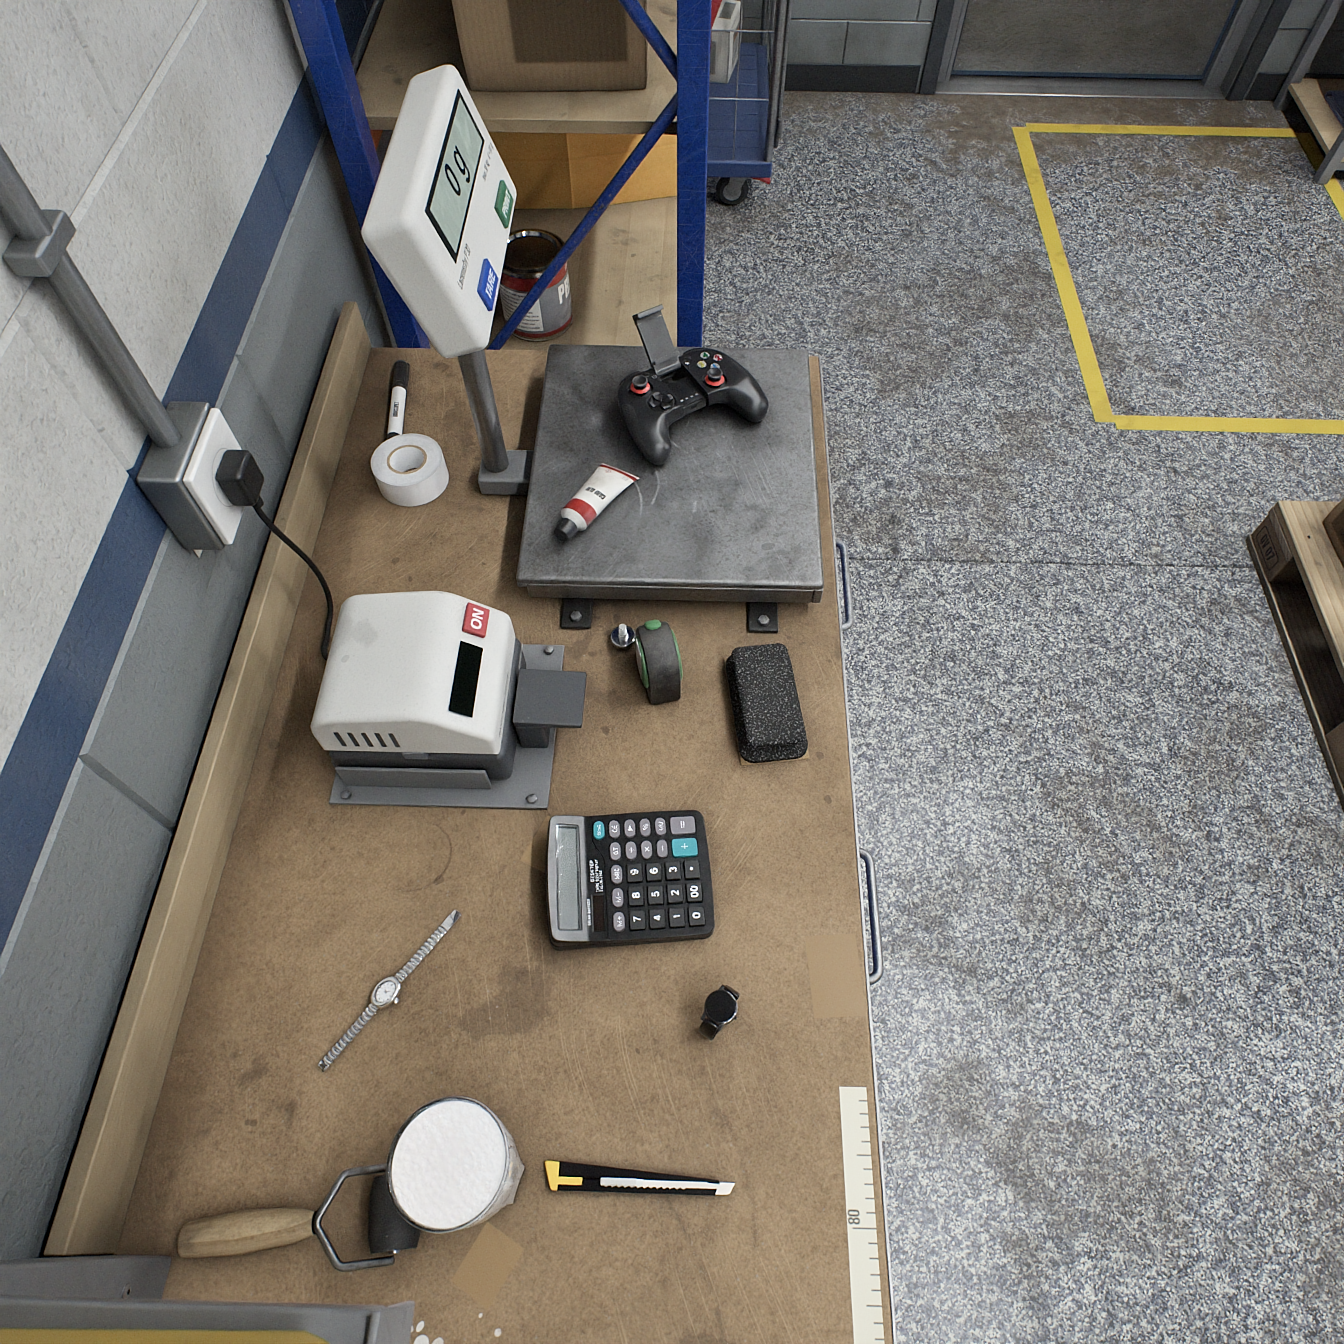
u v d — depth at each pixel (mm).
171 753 822
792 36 3078
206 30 853
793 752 917
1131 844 1829
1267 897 1776
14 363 622
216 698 899
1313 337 2590
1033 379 2496
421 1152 616
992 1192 1521
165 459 766
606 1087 770
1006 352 2550
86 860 708
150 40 767
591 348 1148
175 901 782
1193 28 3117
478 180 825
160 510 786
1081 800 1876
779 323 2605
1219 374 2511
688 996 808
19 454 629
